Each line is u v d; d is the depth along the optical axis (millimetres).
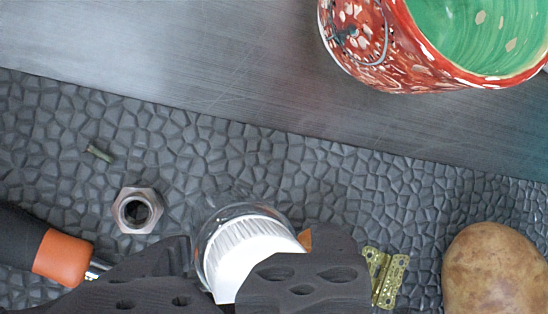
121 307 54
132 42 174
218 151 186
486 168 251
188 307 54
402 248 222
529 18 175
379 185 218
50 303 72
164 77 180
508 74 151
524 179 261
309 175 203
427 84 161
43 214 153
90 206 162
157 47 179
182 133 180
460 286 199
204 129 184
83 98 162
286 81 203
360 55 170
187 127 181
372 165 217
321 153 206
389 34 143
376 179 218
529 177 266
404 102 229
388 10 133
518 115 263
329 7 175
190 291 58
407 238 224
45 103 156
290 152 200
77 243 148
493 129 254
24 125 152
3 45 151
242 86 194
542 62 155
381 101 224
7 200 147
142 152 172
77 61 164
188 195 179
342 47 178
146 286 59
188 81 184
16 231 135
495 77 146
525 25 176
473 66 188
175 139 178
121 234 167
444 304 212
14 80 150
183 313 52
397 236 221
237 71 194
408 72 156
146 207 172
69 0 163
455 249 207
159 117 176
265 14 200
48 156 155
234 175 188
